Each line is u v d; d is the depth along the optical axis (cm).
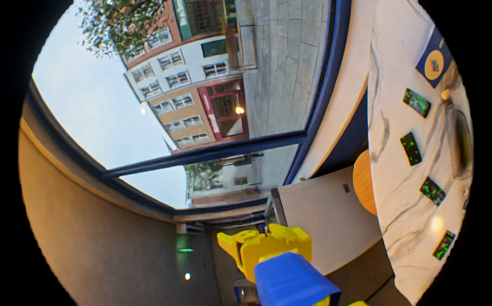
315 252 54.5
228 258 322.0
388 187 14.3
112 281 37.8
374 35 8.9
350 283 69.8
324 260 50.2
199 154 70.2
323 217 66.3
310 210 70.5
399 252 7.7
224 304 218.4
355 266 73.5
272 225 16.5
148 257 109.5
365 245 47.6
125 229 95.4
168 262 142.5
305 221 66.9
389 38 6.5
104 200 79.8
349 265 83.5
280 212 72.5
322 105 52.7
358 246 49.0
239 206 178.4
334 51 31.6
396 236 10.0
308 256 8.5
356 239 52.3
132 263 79.0
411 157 9.1
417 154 7.9
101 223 65.2
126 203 94.9
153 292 77.2
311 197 75.4
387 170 14.7
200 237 296.8
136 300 45.5
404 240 7.7
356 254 46.2
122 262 66.4
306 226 65.0
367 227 54.5
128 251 83.6
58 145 25.9
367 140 67.6
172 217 175.5
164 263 132.7
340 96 42.4
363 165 44.7
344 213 64.8
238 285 229.1
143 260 98.2
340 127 47.5
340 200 70.5
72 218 32.4
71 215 32.5
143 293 62.4
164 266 129.0
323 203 71.7
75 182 47.4
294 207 73.2
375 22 6.9
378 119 15.6
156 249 132.6
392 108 11.8
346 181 77.6
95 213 62.3
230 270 296.8
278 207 74.5
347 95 38.3
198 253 252.0
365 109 44.0
